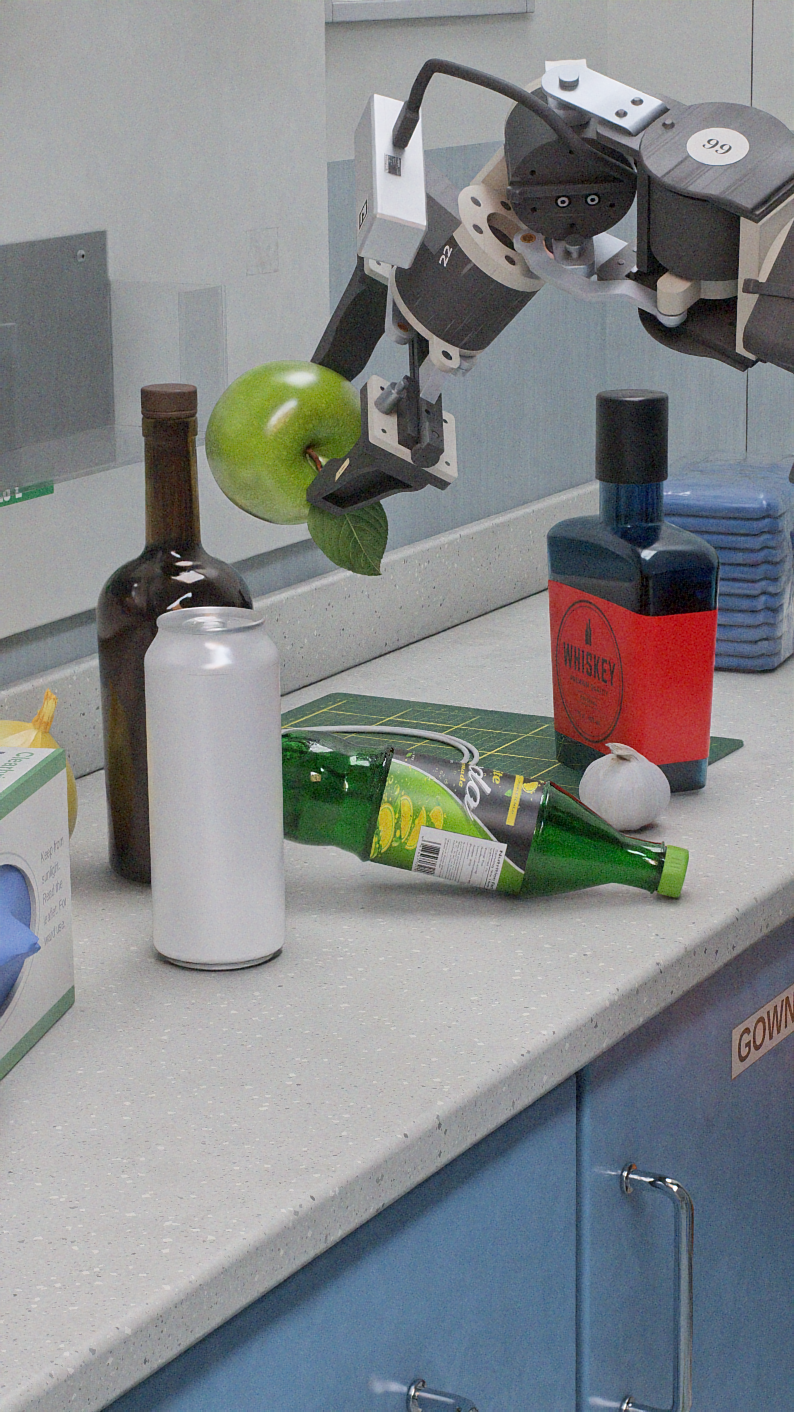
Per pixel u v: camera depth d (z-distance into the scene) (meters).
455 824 1.611
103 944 1.574
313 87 2.053
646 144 1.308
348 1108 1.346
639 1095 1.573
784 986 1.737
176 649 1.494
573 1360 1.535
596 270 1.386
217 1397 1.233
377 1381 1.352
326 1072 1.390
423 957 1.547
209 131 1.949
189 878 1.513
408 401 1.397
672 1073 1.608
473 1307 1.429
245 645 1.496
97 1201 1.249
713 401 2.482
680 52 2.433
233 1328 1.238
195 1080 1.382
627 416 1.802
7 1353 1.114
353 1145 1.304
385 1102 1.353
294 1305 1.280
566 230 1.377
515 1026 1.446
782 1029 1.740
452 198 1.387
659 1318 1.627
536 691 2.101
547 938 1.575
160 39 1.891
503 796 1.617
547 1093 1.477
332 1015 1.464
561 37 2.390
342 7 2.083
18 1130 1.326
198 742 1.496
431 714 2.029
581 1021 1.464
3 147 1.764
